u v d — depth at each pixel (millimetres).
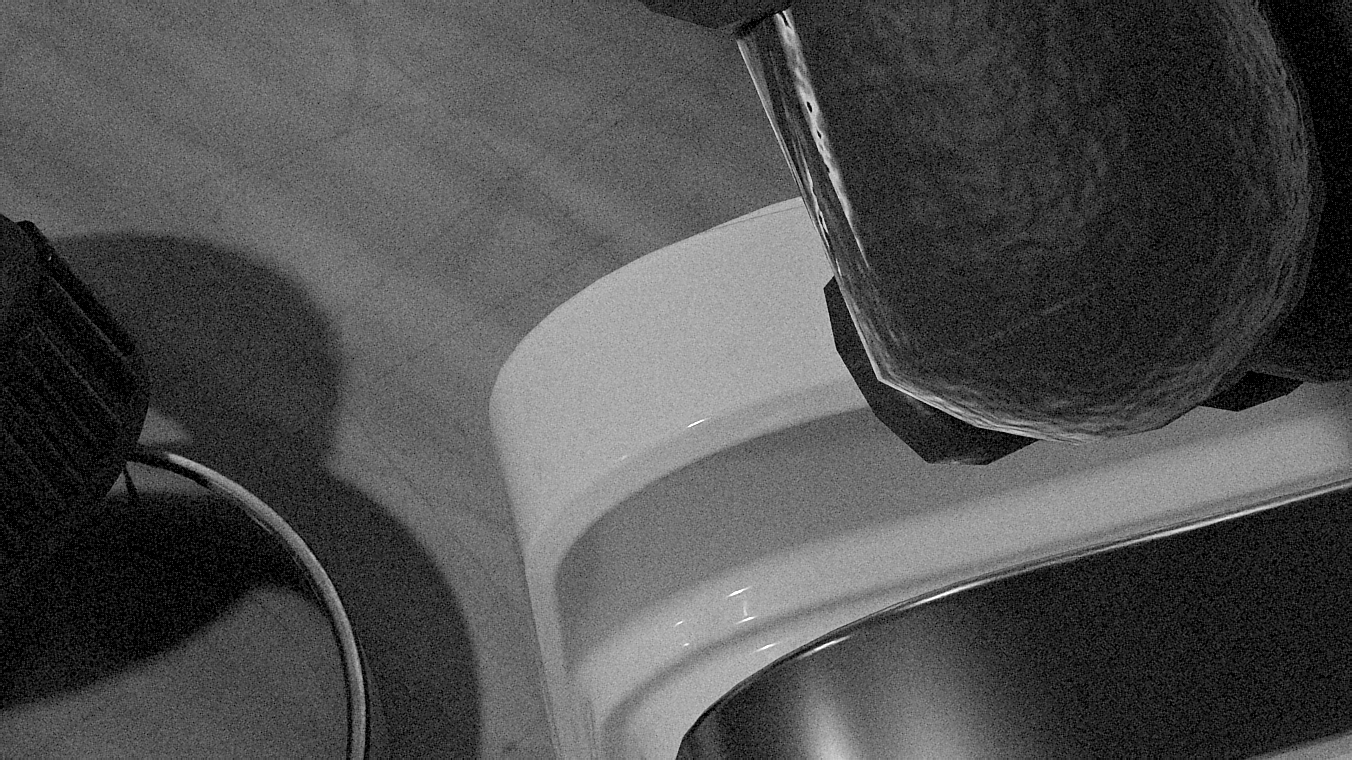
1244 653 84
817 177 58
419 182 273
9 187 275
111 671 232
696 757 94
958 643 85
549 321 107
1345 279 68
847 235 57
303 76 284
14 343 207
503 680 230
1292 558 86
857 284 58
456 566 238
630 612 119
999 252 53
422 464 247
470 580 237
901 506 115
